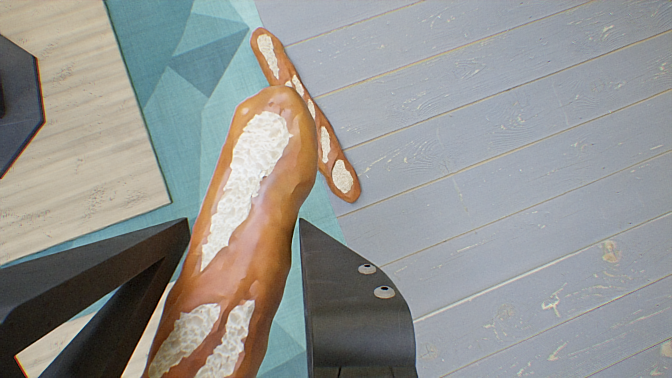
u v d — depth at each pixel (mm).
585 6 523
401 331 70
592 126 502
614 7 525
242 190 132
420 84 496
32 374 423
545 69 508
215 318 122
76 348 103
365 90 491
